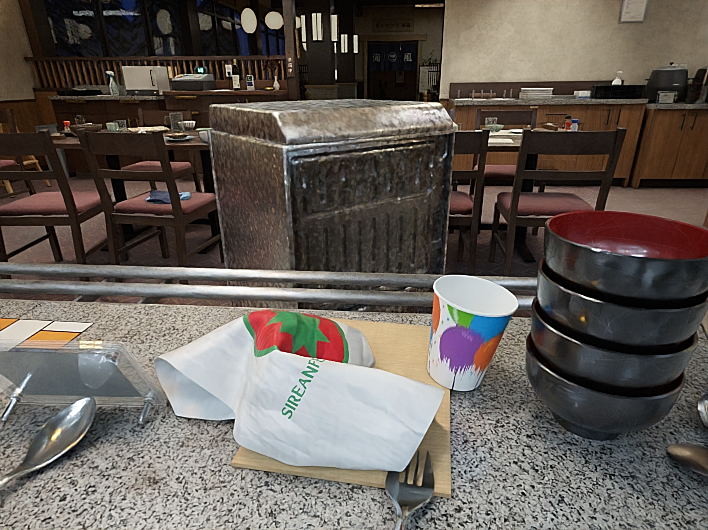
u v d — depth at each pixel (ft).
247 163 5.009
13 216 7.804
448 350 1.365
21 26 17.136
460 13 15.387
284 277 2.834
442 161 5.807
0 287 2.744
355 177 4.969
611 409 1.091
